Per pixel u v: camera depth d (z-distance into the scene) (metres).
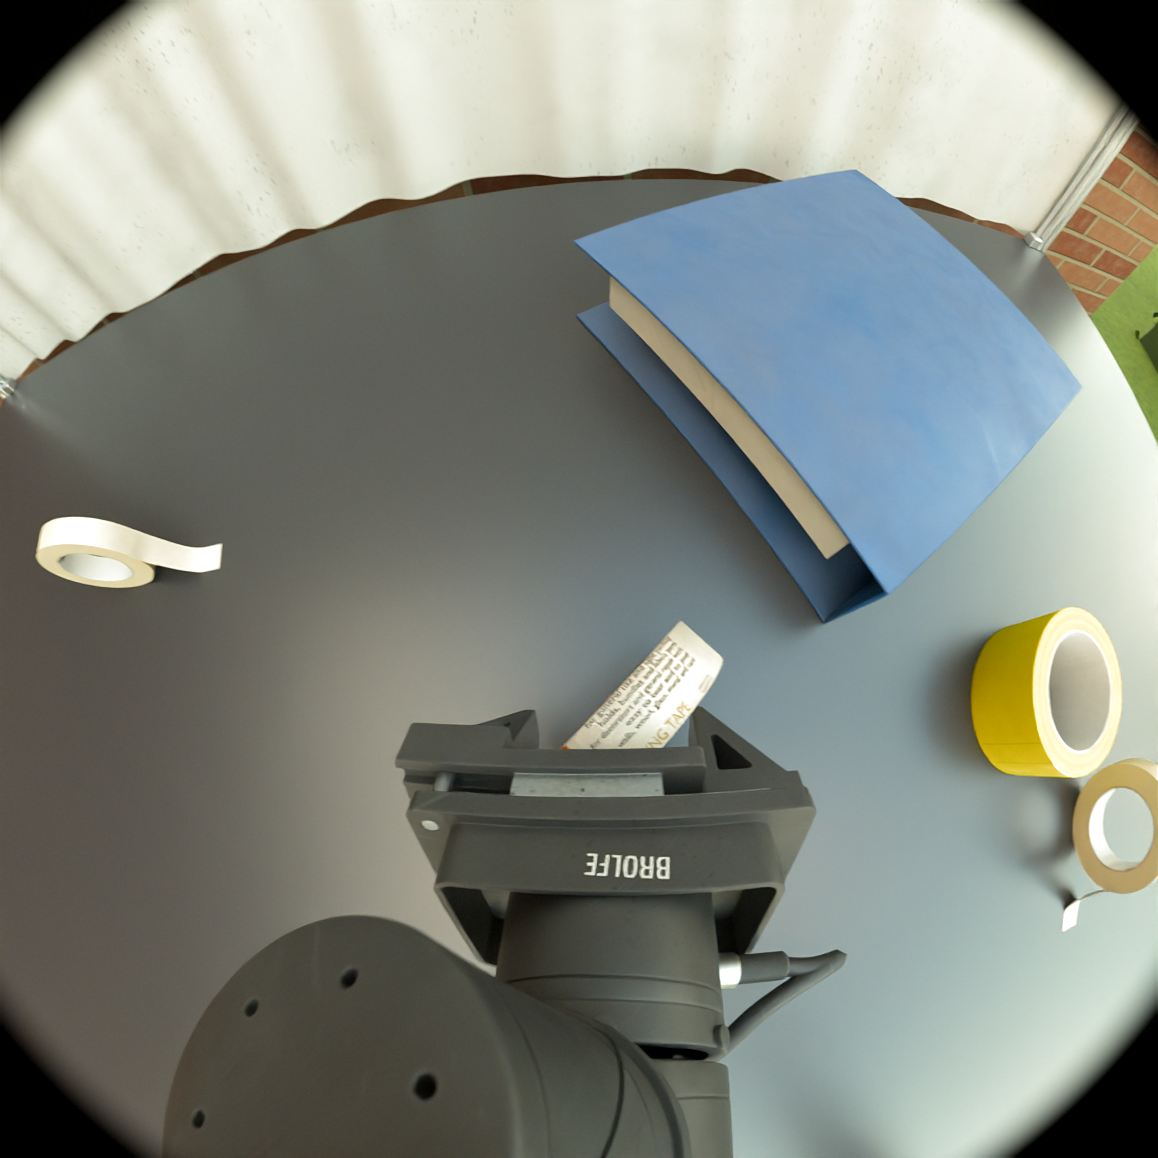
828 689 0.271
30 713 0.277
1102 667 0.208
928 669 0.271
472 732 0.141
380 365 0.348
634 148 0.388
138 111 0.211
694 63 0.295
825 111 0.317
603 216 0.392
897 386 0.243
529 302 0.360
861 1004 0.210
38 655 0.292
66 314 0.371
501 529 0.306
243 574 0.305
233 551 0.310
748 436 0.270
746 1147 0.179
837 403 0.240
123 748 0.270
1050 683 0.259
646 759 0.127
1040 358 0.254
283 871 0.249
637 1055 0.054
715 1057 0.079
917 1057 0.189
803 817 0.108
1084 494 0.301
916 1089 0.178
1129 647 0.260
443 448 0.324
